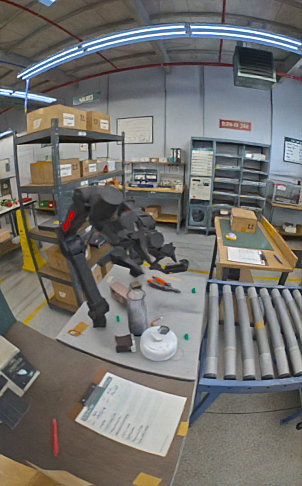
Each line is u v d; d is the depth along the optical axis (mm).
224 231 1756
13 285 2085
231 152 3596
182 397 433
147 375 518
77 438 271
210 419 816
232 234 1583
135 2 1105
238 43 1710
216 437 668
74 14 1236
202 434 709
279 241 1420
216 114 3383
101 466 194
